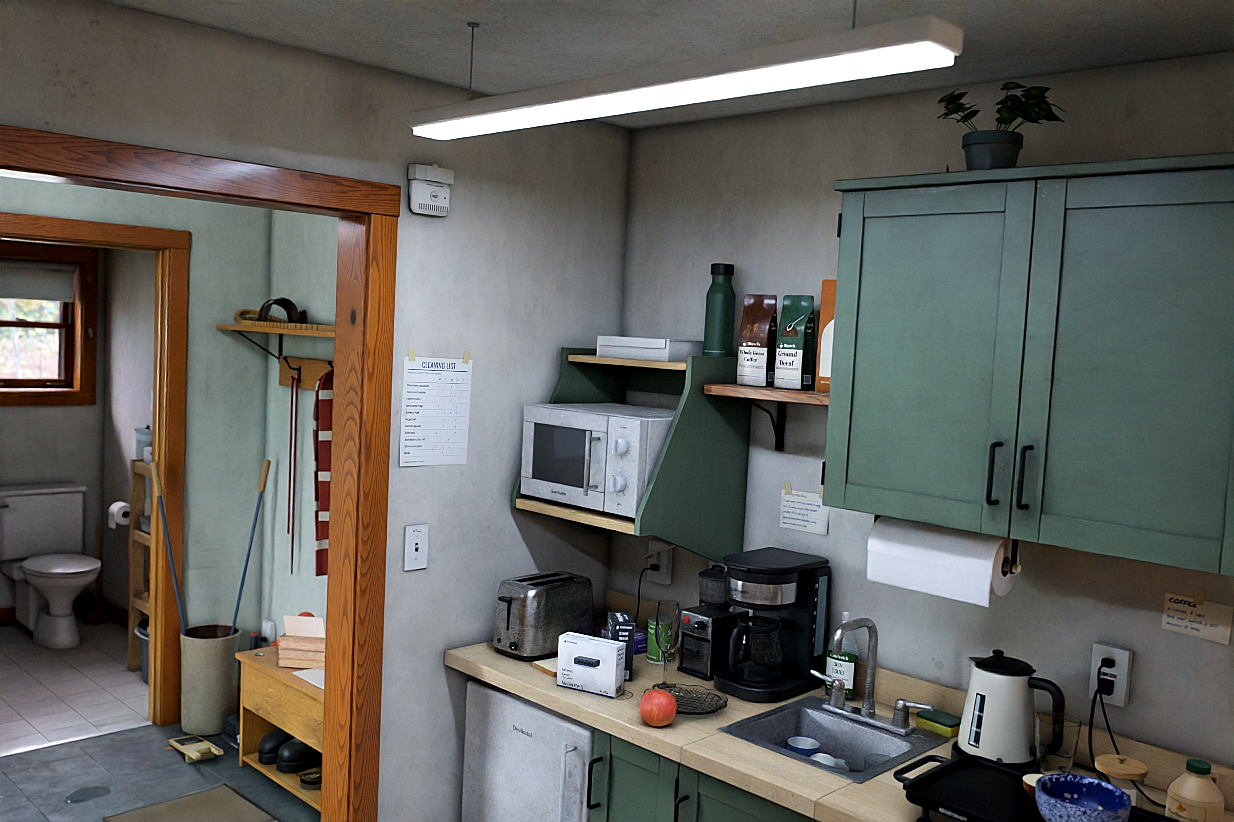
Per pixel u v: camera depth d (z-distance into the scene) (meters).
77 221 4.188
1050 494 1.977
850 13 1.980
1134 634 2.235
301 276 4.602
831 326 2.616
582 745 2.566
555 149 3.018
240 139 2.371
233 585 4.805
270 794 4.020
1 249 5.753
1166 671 2.192
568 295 3.102
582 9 2.041
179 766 4.223
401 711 2.816
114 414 6.104
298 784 4.008
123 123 2.193
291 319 4.540
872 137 2.648
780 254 2.849
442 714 2.913
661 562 3.133
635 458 2.667
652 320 3.176
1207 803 1.935
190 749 4.269
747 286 2.928
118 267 6.024
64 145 2.100
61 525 5.915
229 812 3.824
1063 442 1.959
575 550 3.214
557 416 2.865
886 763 2.251
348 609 2.699
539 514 3.099
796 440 2.824
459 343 2.843
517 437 3.014
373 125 2.603
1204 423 1.792
